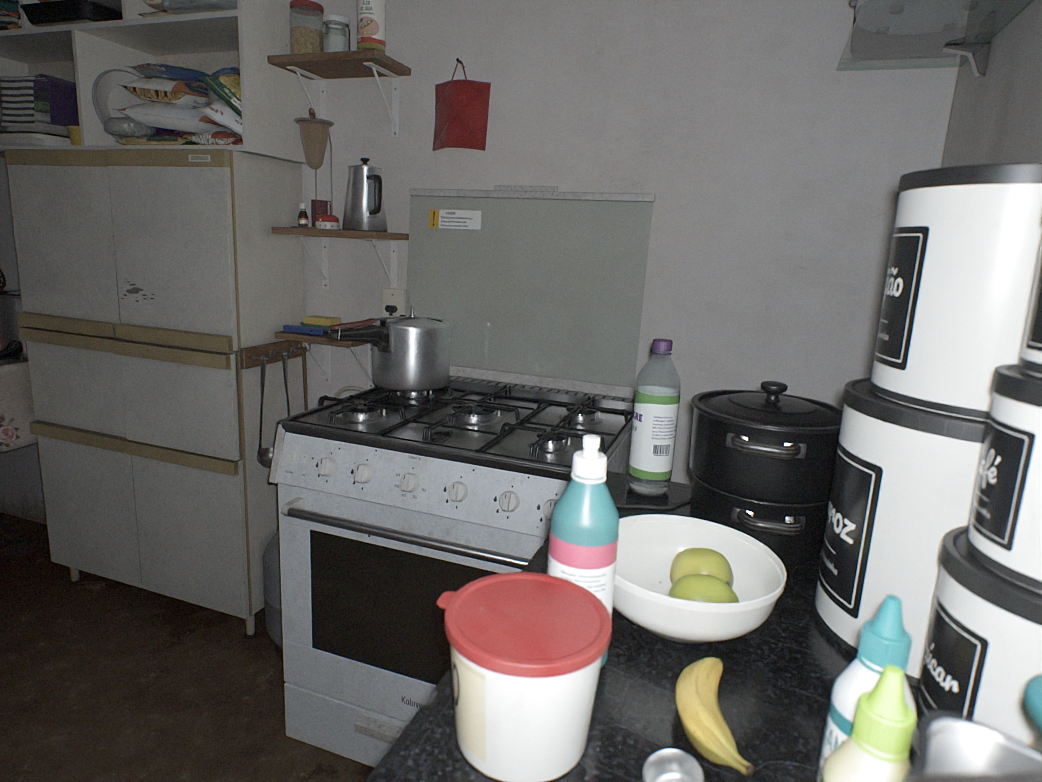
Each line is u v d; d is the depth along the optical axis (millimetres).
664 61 1616
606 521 567
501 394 1805
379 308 2029
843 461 667
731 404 859
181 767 1578
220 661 1971
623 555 766
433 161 1877
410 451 1346
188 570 2063
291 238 2003
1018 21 1092
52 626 2099
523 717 458
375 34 1718
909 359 600
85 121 1950
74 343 2024
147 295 1907
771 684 602
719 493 841
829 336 1602
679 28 1590
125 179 1855
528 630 484
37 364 2130
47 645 2004
